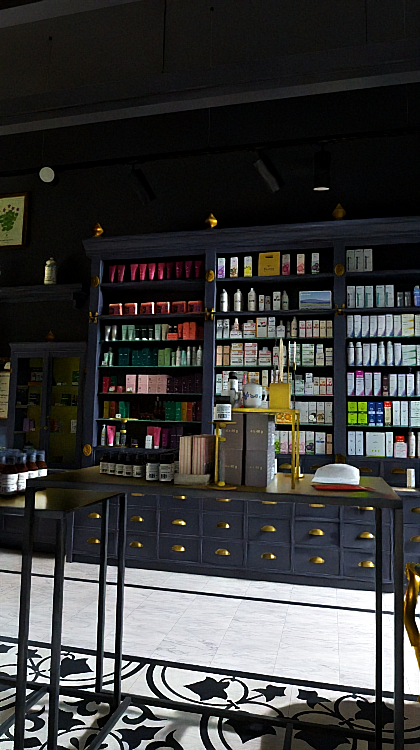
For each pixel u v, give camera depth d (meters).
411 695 2.353
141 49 4.694
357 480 1.838
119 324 5.078
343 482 1.809
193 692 2.350
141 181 4.190
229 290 4.860
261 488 1.640
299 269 4.433
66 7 2.962
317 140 3.843
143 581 3.953
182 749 1.934
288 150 4.919
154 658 2.680
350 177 4.747
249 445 1.706
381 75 3.492
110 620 3.172
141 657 2.687
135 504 4.324
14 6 2.961
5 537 4.795
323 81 3.583
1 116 4.249
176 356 4.656
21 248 5.533
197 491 1.586
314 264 4.406
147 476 1.741
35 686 2.266
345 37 4.480
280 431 4.348
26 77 5.115
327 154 3.790
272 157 4.951
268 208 4.909
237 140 5.057
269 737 2.021
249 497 1.546
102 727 2.061
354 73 3.534
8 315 5.492
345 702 2.288
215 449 1.718
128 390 4.712
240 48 4.653
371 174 4.702
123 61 4.860
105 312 4.981
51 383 4.950
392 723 2.128
